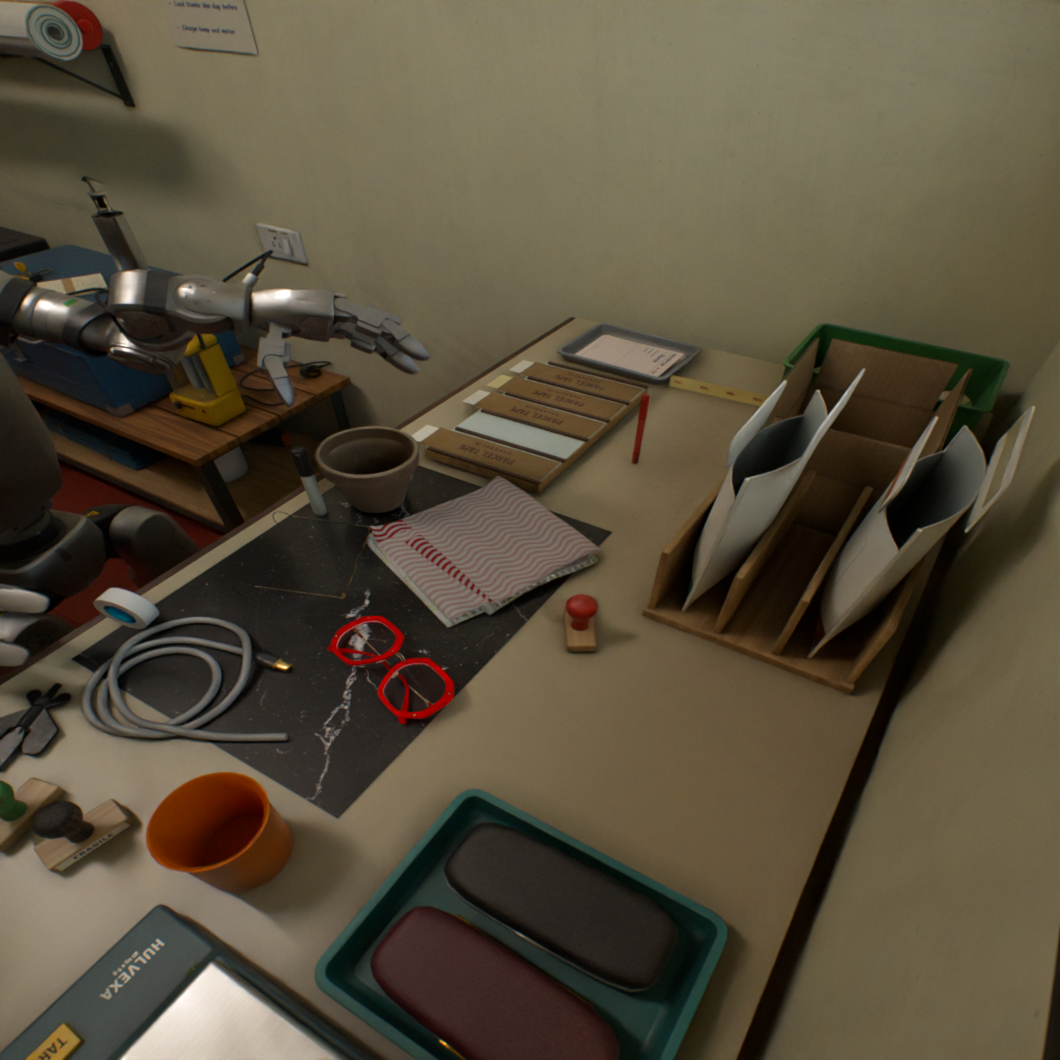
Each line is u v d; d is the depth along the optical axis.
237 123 1.431
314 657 0.704
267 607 0.755
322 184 1.437
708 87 0.971
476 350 1.566
